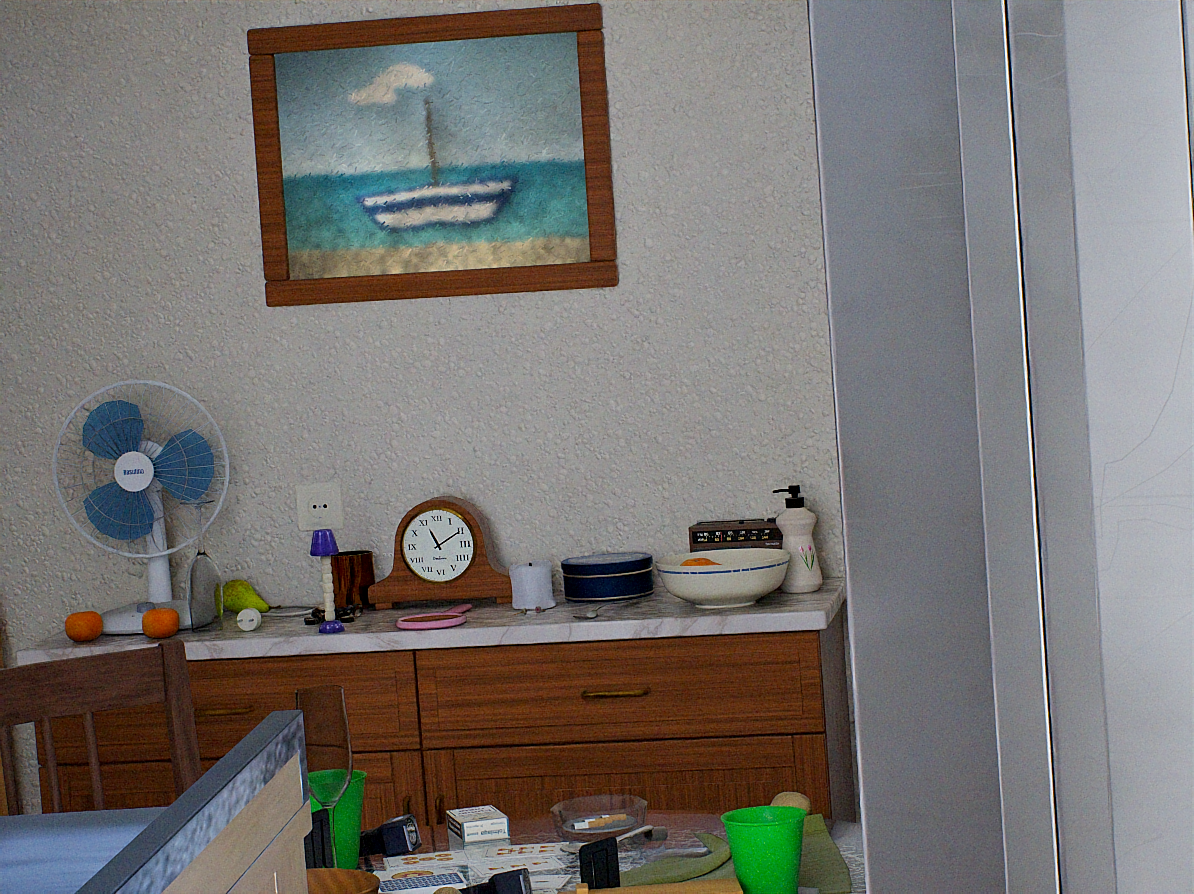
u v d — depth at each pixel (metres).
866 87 0.729
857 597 0.741
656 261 5.087
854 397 0.737
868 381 0.736
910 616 0.739
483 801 4.787
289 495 5.230
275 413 5.221
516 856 3.323
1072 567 0.666
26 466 5.305
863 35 0.728
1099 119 0.553
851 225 0.733
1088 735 0.669
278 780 1.956
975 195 0.662
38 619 5.327
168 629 4.896
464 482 5.176
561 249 5.096
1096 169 0.554
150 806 4.882
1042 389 0.664
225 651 4.822
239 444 5.237
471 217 5.117
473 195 5.113
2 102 5.254
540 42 5.071
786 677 4.682
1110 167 0.554
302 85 5.146
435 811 4.799
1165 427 0.556
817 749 4.687
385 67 5.119
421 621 4.794
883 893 0.746
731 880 2.892
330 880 3.034
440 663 4.777
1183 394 0.555
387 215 5.141
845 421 0.737
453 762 4.788
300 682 4.814
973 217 0.663
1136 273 0.555
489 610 4.961
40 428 5.295
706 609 4.773
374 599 5.070
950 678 0.738
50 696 3.914
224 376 5.231
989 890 0.741
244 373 5.224
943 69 0.726
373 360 5.184
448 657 4.774
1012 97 0.660
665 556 5.128
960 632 0.737
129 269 5.242
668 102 5.060
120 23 5.206
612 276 5.073
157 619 4.892
